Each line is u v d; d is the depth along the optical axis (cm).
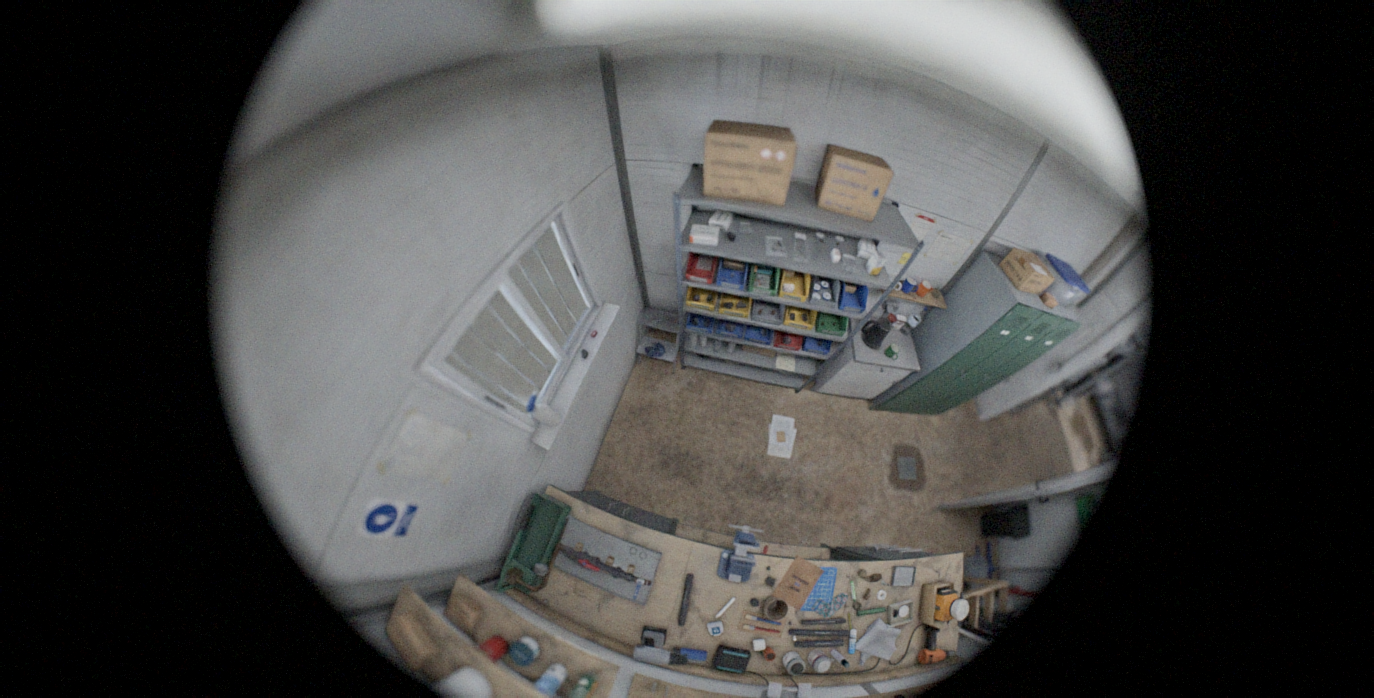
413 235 49.4
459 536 60.3
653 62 103.6
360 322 37.4
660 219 177.8
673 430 215.0
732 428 214.1
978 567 72.7
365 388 37.9
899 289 138.8
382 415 41.8
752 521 158.3
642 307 254.3
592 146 121.4
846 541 135.0
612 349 200.0
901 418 199.1
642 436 211.4
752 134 94.9
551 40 55.6
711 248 135.7
